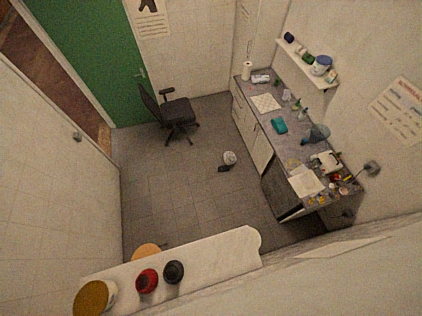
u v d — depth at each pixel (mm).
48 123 1596
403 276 354
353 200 1874
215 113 3465
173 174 2851
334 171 1804
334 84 1688
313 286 458
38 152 1409
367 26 1364
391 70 1288
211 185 2746
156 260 1134
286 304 399
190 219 2505
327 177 1794
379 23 1290
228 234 1201
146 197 2674
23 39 4961
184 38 2669
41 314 1131
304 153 1943
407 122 1271
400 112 1294
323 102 1928
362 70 1470
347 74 1597
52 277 1262
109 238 2091
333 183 1767
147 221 2503
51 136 1590
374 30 1328
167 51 2758
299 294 434
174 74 3118
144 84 2708
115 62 2337
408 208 1409
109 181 2463
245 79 2528
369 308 281
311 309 338
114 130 3318
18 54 4607
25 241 1142
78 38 2029
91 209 1891
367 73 1440
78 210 1688
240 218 2496
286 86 2473
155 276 1057
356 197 1829
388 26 1246
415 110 1214
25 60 4474
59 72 4218
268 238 2361
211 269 1104
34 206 1259
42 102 1593
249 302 500
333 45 1657
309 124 2139
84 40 2057
